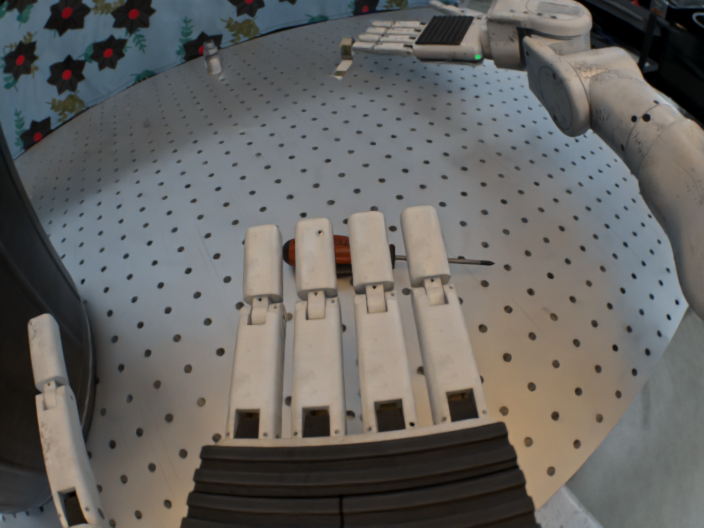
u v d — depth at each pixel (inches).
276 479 2.69
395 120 14.75
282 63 19.31
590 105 9.72
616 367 7.97
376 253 5.04
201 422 7.68
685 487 24.00
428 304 4.61
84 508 2.39
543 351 8.49
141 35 18.25
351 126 14.51
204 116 15.94
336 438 3.22
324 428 3.71
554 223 11.10
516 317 9.13
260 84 17.61
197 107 16.62
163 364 8.56
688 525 19.93
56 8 12.25
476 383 3.79
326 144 13.77
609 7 45.68
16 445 4.12
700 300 5.10
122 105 18.39
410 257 5.05
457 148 13.50
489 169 12.74
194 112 16.30
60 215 12.44
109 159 14.56
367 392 3.89
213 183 12.70
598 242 10.59
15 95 14.21
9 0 8.44
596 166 13.13
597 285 9.58
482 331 9.30
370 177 12.50
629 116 7.95
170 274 10.29
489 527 2.09
